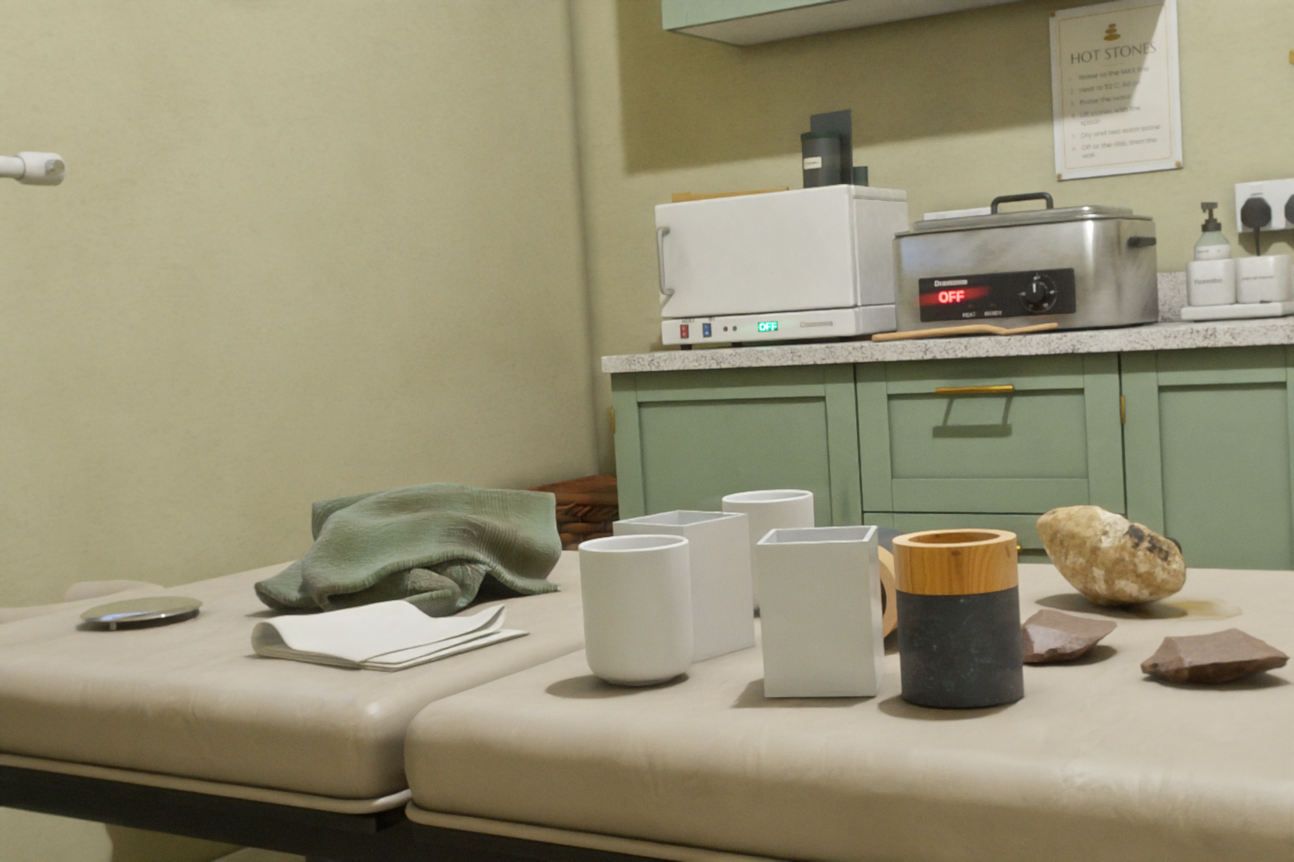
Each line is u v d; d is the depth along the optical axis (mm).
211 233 2787
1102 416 2586
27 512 2473
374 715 1205
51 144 2520
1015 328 2750
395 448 3168
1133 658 1177
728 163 3505
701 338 3143
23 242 2475
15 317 2461
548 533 1664
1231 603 1358
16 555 2455
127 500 2629
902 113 3286
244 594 1739
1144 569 1312
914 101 3270
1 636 1570
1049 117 3129
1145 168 3037
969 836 939
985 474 2706
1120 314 2687
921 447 2761
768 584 1114
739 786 1020
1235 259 2838
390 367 3160
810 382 2853
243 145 2852
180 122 2734
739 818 1020
